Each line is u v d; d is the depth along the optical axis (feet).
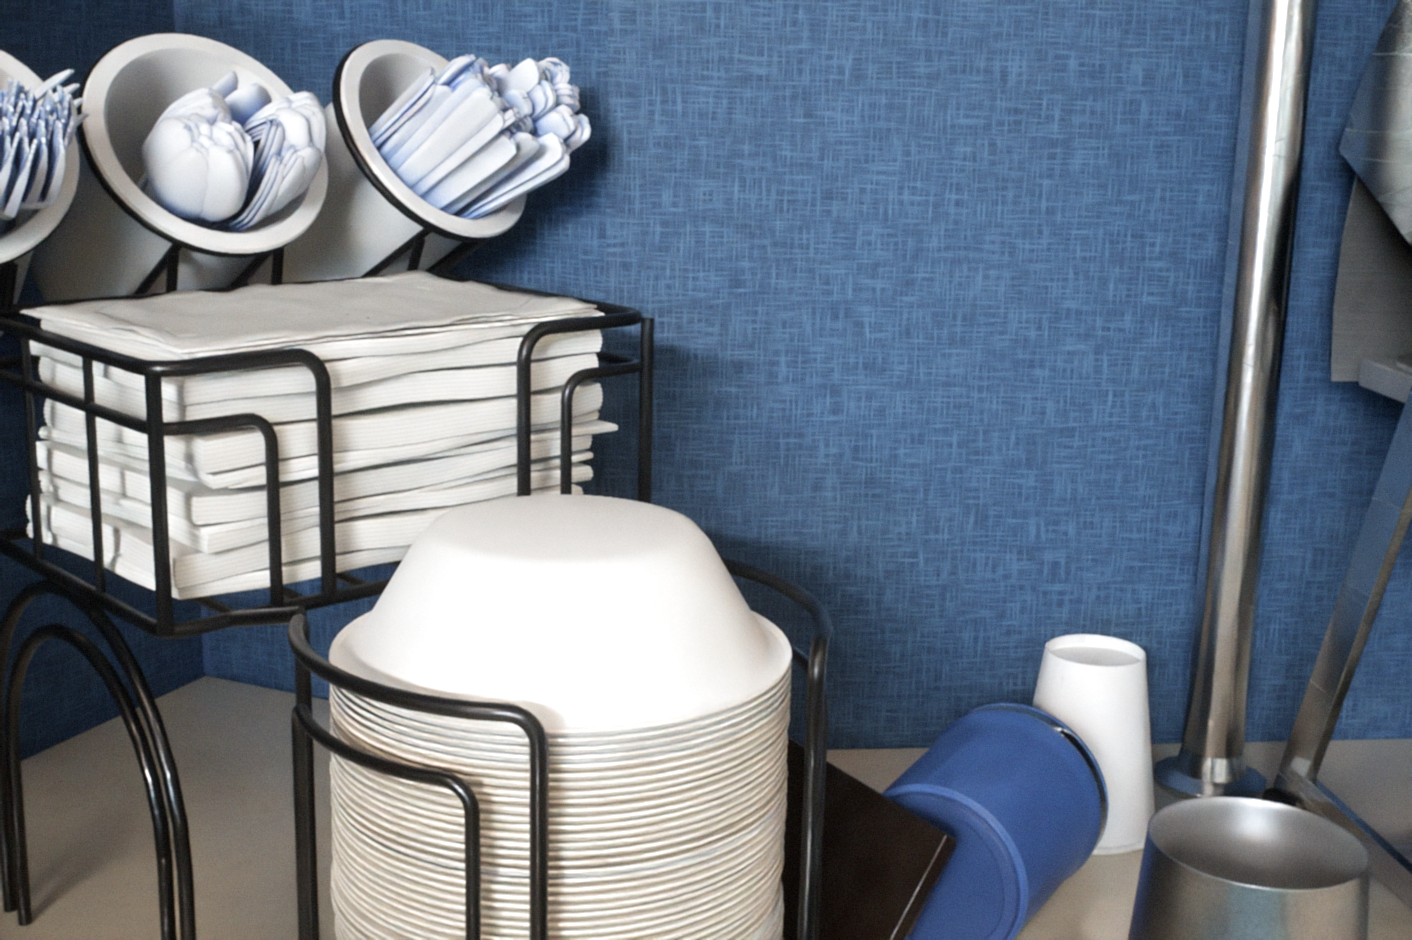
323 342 2.132
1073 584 3.189
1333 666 2.789
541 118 2.706
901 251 3.014
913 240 3.012
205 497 2.043
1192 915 1.998
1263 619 3.245
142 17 3.147
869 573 3.143
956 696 3.216
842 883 2.358
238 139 2.407
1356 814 2.752
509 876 1.829
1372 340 2.919
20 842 2.464
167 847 2.106
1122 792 2.799
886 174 2.981
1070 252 3.046
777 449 3.072
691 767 1.836
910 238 3.010
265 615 2.037
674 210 2.957
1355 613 2.717
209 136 2.393
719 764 1.872
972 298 3.046
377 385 2.207
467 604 1.854
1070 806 2.503
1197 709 3.027
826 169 2.968
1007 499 3.138
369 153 2.656
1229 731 3.016
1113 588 3.199
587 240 2.971
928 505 3.125
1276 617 3.247
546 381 2.380
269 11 3.139
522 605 1.836
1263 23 2.761
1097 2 2.951
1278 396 2.909
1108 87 2.986
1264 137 2.790
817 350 3.039
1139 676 2.800
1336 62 3.017
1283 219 2.818
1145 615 3.218
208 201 2.428
